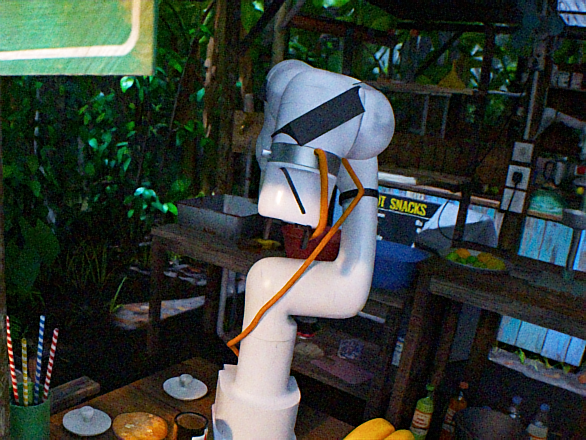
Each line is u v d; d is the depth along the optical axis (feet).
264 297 2.668
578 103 13.687
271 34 18.830
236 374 2.954
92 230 16.554
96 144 13.350
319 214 1.987
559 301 5.348
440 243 9.779
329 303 2.591
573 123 13.074
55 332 2.531
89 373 10.025
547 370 9.868
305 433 3.020
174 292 13.735
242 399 2.866
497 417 6.964
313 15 13.811
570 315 5.230
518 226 7.023
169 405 3.319
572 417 8.317
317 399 9.151
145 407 3.287
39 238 12.733
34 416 2.615
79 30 1.191
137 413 3.165
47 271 14.149
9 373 4.024
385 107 1.859
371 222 2.548
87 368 10.195
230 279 14.634
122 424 3.063
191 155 19.331
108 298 13.172
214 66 14.529
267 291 2.656
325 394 9.294
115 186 14.884
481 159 7.088
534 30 5.907
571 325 5.267
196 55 16.869
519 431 6.657
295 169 1.944
